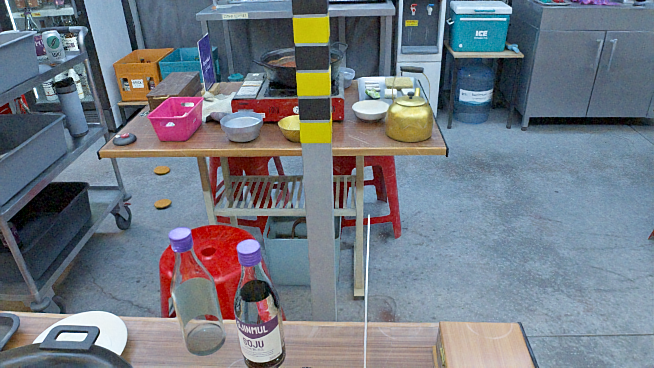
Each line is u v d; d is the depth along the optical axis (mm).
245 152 1330
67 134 1980
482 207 2349
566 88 2926
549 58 2836
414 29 3148
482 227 2198
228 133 1345
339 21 3383
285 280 1876
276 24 3473
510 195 2440
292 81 1424
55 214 2014
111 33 3211
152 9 3455
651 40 2738
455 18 2938
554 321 1666
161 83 1707
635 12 2662
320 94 865
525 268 1929
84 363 535
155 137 1426
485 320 1687
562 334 1610
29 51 1576
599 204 2333
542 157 2812
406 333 718
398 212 2112
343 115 1456
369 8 2751
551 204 2350
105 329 730
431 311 1738
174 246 605
